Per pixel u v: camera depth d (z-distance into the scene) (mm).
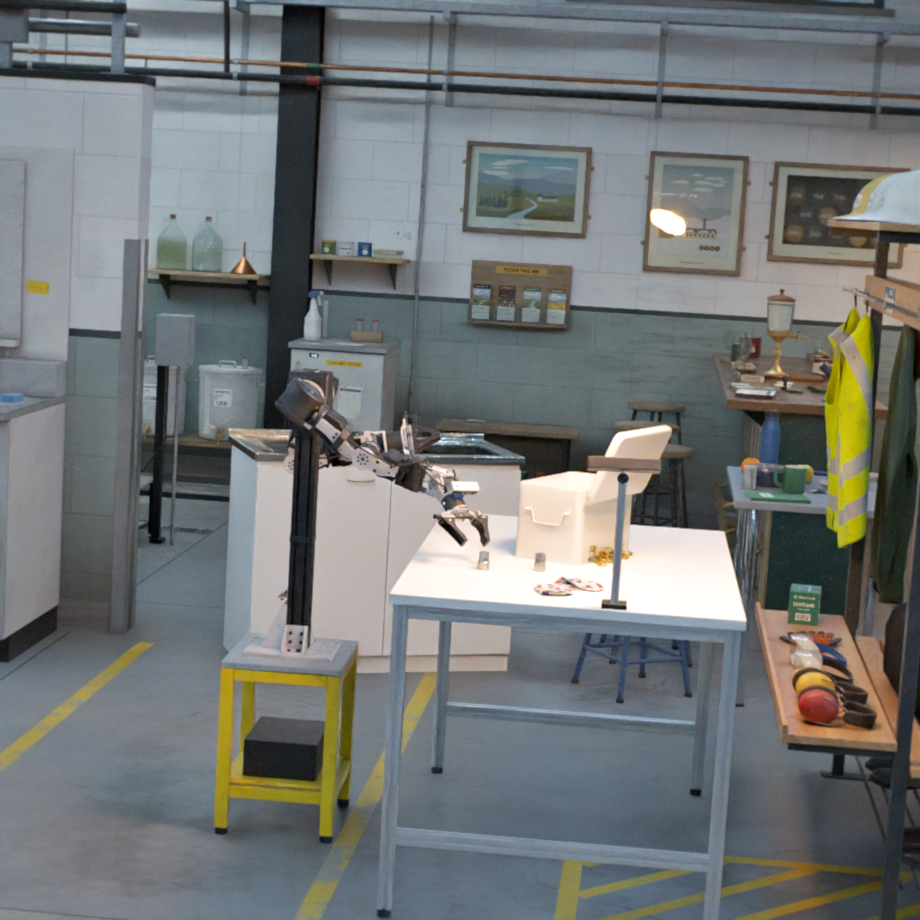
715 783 4599
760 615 5961
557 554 5118
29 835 5162
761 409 8320
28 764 5784
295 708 6584
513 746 6277
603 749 6304
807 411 8300
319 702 6679
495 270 11372
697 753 5850
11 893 4738
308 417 5097
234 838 5232
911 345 5766
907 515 5822
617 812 5653
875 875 5238
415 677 7106
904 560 5840
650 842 5402
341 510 6996
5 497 6811
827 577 8407
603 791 5849
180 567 8894
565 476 5401
